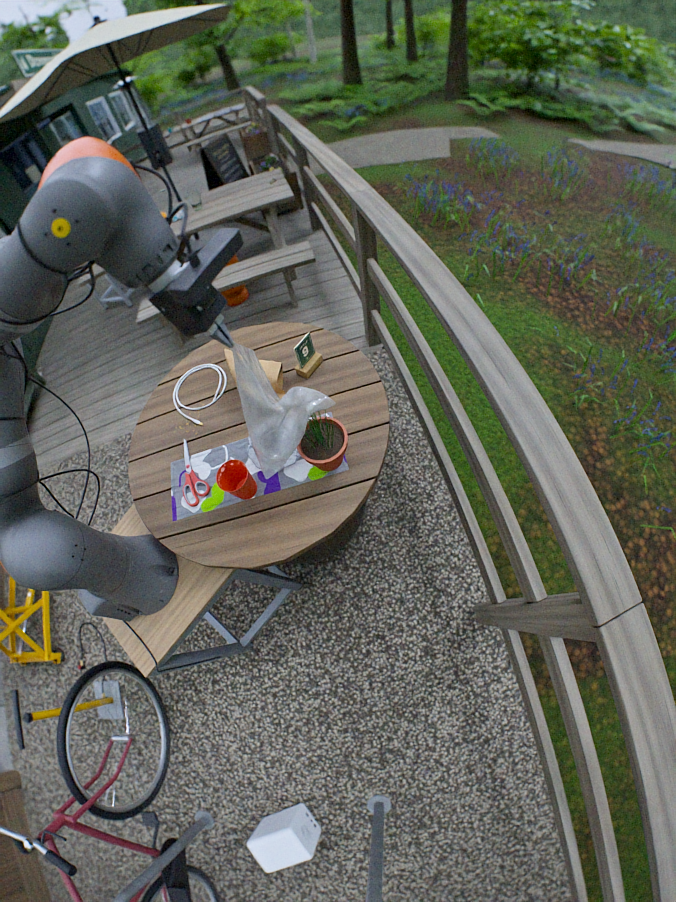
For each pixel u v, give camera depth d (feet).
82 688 3.148
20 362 1.569
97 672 3.499
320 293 8.104
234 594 5.228
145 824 3.101
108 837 2.147
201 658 3.282
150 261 1.130
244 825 3.471
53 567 1.604
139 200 0.978
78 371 8.551
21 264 0.855
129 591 2.349
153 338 8.455
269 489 2.684
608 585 1.666
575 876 1.820
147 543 2.709
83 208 0.794
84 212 0.804
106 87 15.500
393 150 12.515
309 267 8.703
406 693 4.216
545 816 2.919
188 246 1.036
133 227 1.009
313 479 2.666
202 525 2.635
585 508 1.902
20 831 2.987
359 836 3.260
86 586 1.871
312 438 2.489
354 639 4.683
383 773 3.707
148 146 16.505
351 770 3.787
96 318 9.681
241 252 9.704
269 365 2.986
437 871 2.796
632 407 5.016
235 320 8.144
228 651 3.940
